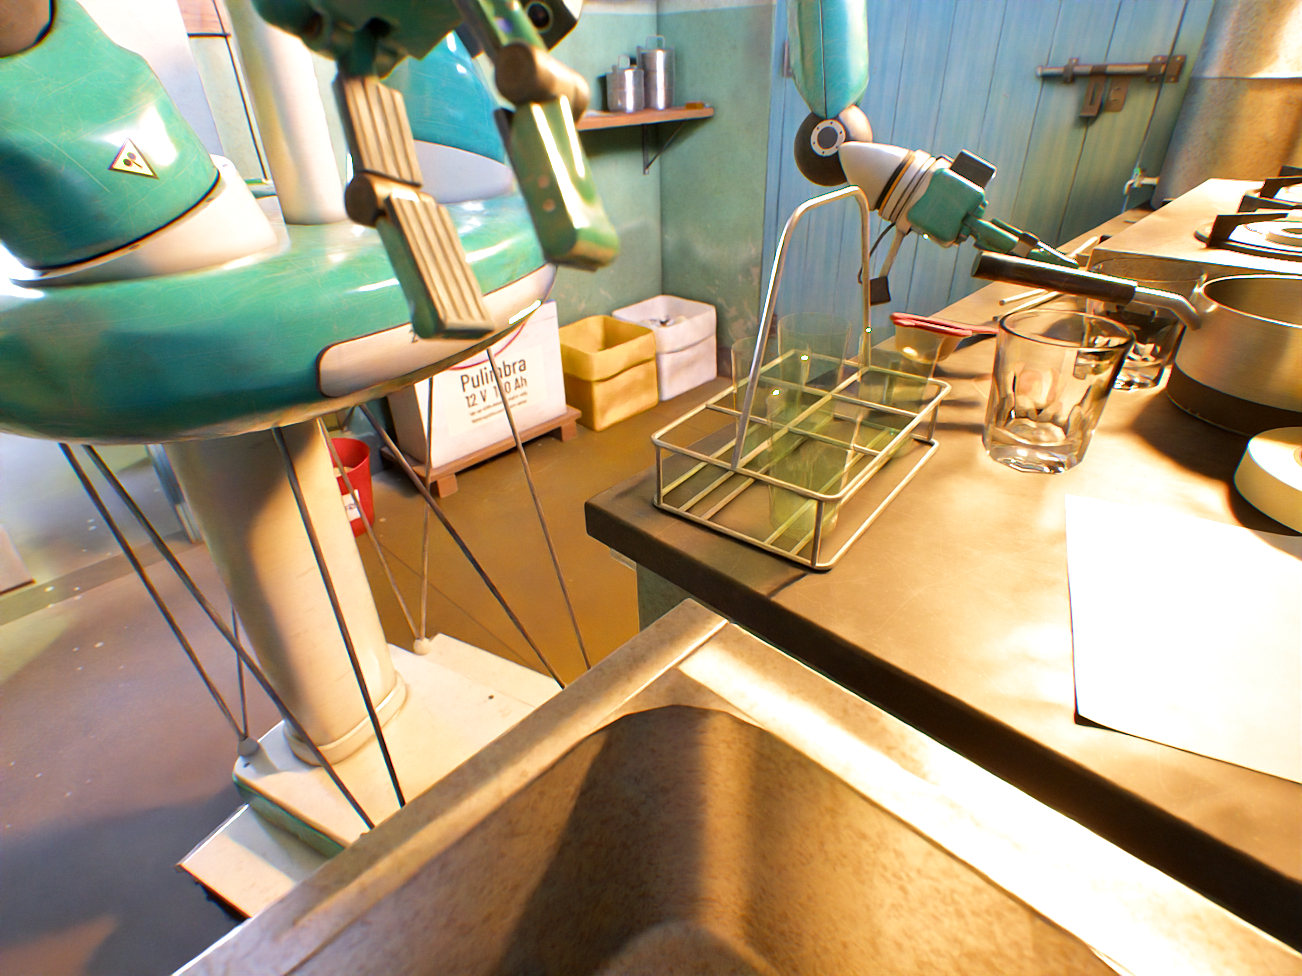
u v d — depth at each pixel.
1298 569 0.406
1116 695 0.331
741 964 0.342
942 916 0.256
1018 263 0.568
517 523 1.904
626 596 1.631
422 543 1.836
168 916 1.037
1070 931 0.224
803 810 0.292
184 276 0.429
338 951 0.230
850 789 0.271
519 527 1.887
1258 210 0.867
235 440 0.752
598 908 0.329
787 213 2.274
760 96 2.178
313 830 0.923
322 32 0.206
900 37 1.840
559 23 0.280
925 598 0.394
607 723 0.300
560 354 2.204
